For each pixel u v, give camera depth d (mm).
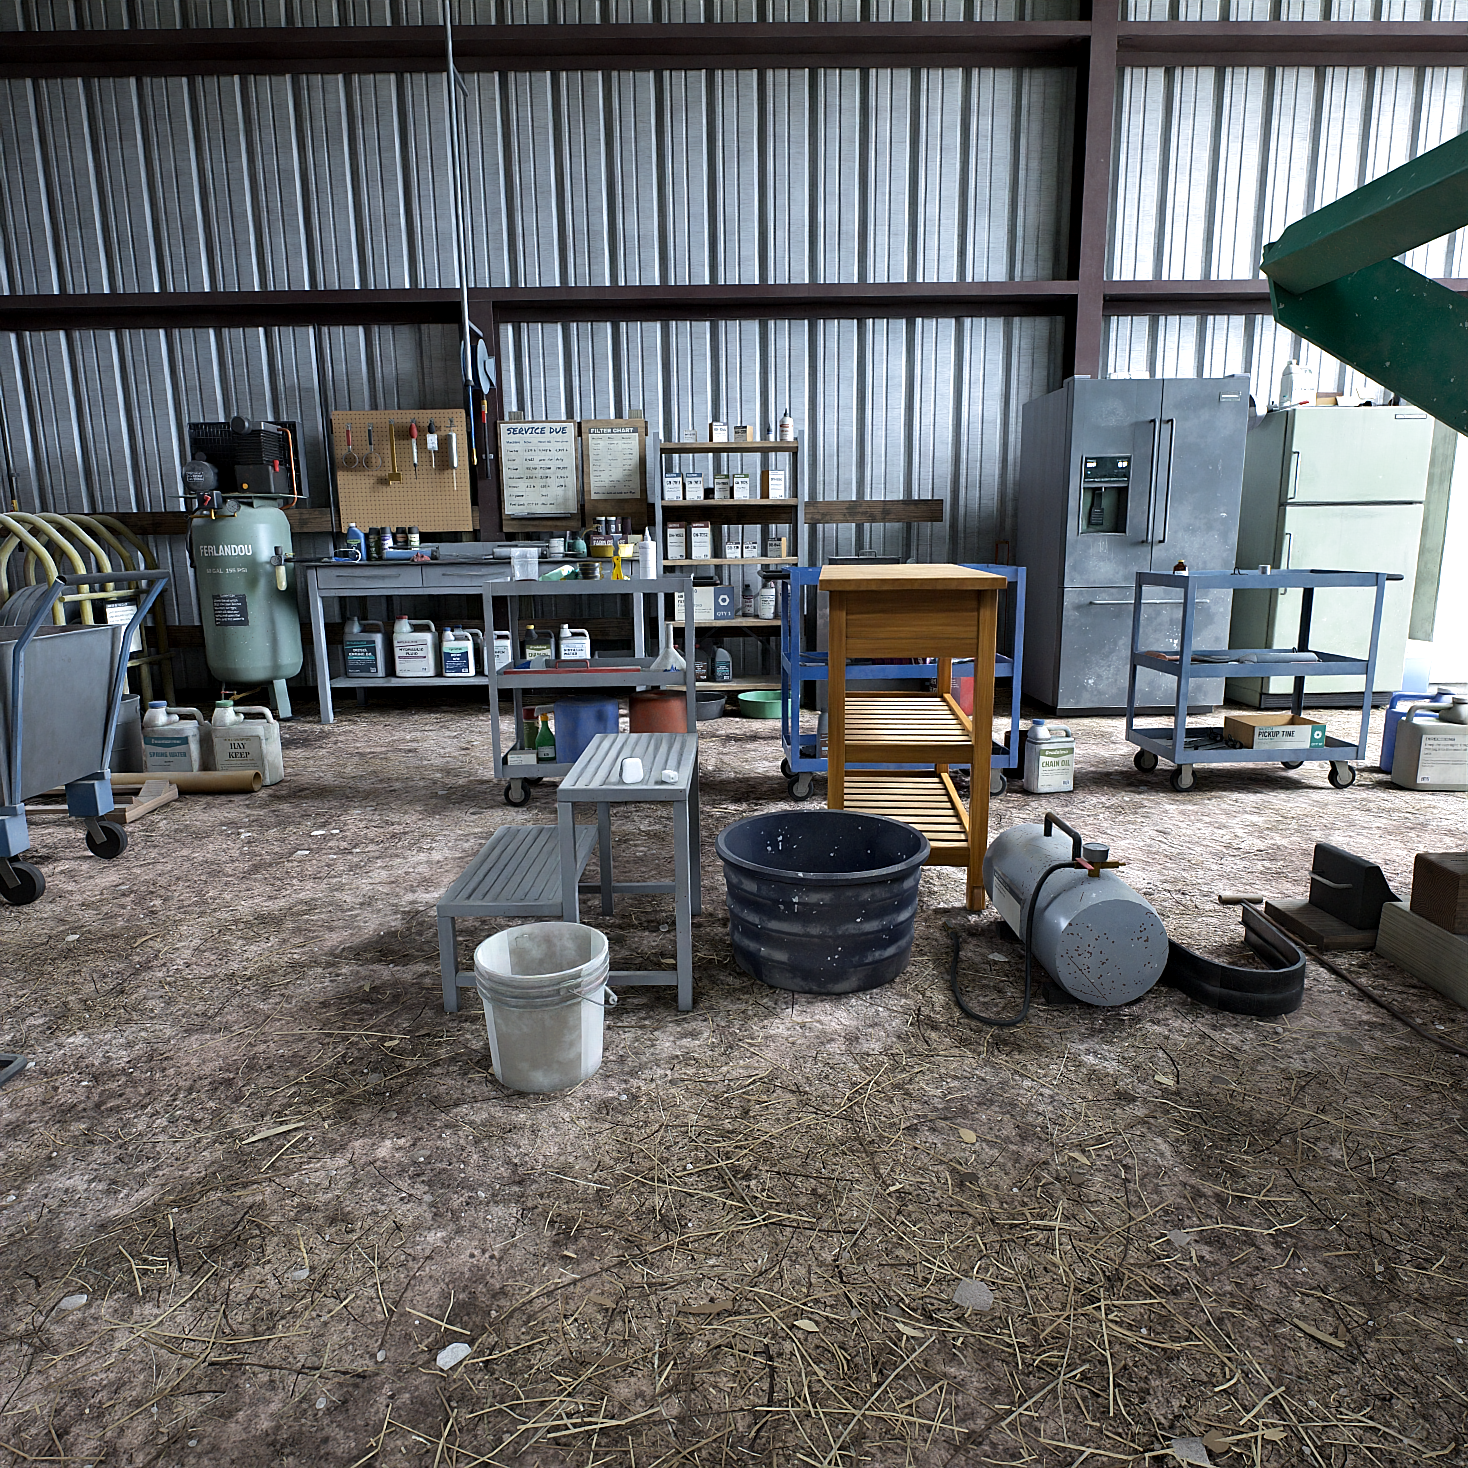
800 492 5454
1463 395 1582
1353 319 1555
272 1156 1580
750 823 2412
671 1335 1212
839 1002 2076
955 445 6040
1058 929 1952
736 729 5051
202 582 5302
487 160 5639
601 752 2282
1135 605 3926
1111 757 4290
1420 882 2127
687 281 5795
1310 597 3936
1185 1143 1576
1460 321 1559
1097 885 1983
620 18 5506
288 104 5559
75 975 2261
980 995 2097
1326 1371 1142
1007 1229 1388
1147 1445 1054
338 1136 1632
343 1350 1196
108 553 6043
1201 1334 1199
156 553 6049
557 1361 1176
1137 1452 1046
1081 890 1981
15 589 6071
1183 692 3568
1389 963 2214
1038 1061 1830
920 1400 1115
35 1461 1053
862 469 6042
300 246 5710
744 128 5632
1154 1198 1447
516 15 5492
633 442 5765
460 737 4958
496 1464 1045
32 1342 1213
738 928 2195
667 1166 1541
